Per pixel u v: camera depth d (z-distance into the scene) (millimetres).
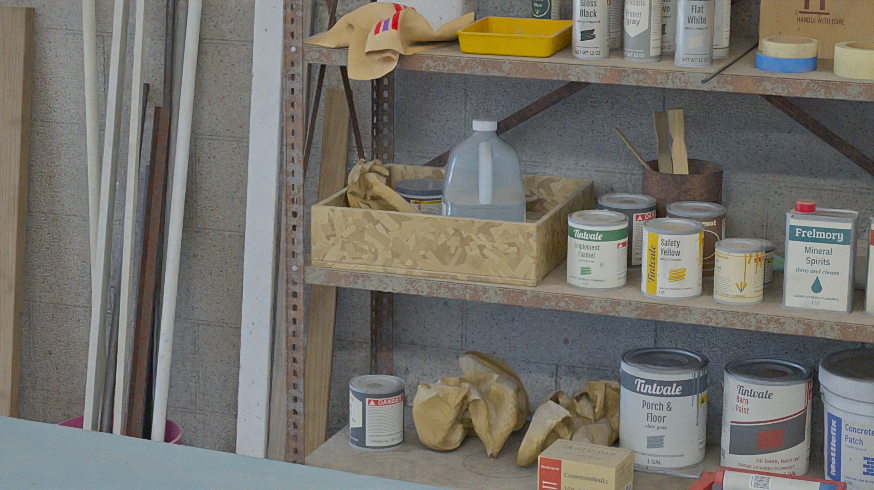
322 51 3833
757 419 3979
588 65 3668
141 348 4439
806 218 3639
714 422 4239
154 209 4436
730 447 4030
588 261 3780
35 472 2270
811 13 3736
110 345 4471
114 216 4609
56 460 2325
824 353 4130
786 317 3644
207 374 4615
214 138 4486
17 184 4567
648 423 4051
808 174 4064
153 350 4549
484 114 4264
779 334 4153
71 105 4586
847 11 3716
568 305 3777
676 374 4021
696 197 3963
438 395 4089
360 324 4461
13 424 2478
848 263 3636
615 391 4197
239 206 4499
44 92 4602
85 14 4490
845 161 4034
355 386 4149
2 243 4591
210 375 4613
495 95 4247
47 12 4556
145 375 4435
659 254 3723
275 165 4335
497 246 3816
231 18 4410
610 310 3752
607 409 4212
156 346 4498
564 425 4033
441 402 4096
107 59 4532
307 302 4493
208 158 4500
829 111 4024
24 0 4569
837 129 4026
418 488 2320
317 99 4020
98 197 4520
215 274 4554
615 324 4265
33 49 4588
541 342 4329
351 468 4055
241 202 4496
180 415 4660
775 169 4084
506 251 3813
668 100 4128
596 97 4176
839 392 3881
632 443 4082
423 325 4411
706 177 3962
